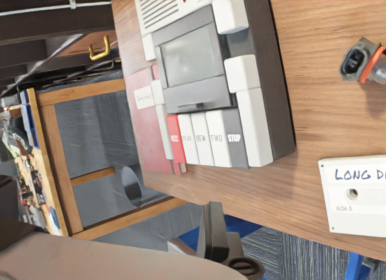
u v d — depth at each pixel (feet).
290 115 1.009
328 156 0.930
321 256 4.108
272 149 0.948
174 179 1.660
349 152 0.871
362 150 0.836
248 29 0.904
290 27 0.927
